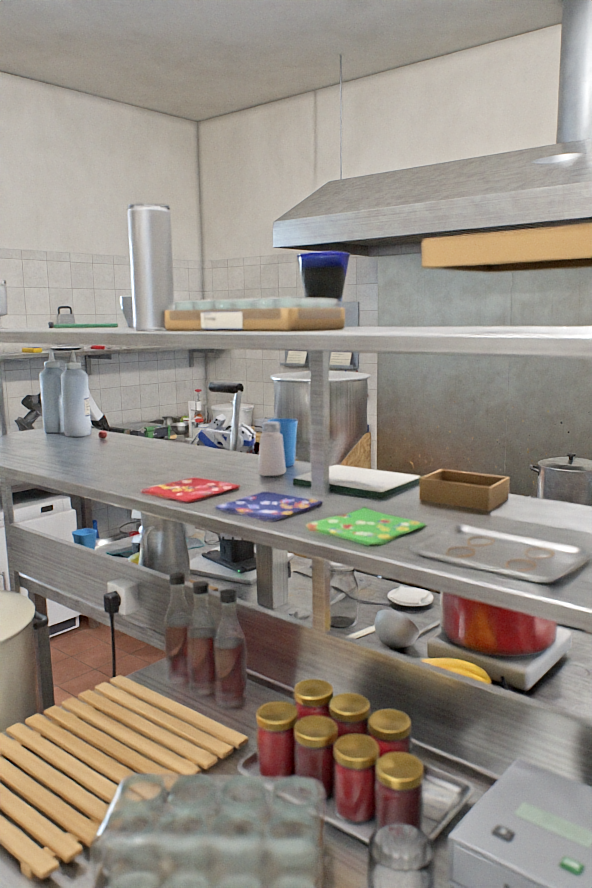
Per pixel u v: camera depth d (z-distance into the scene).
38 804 1.085
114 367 4.471
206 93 4.161
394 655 1.249
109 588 1.715
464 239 0.844
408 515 1.174
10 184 3.851
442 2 2.988
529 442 3.589
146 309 1.256
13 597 1.622
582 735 1.041
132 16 3.087
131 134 4.394
